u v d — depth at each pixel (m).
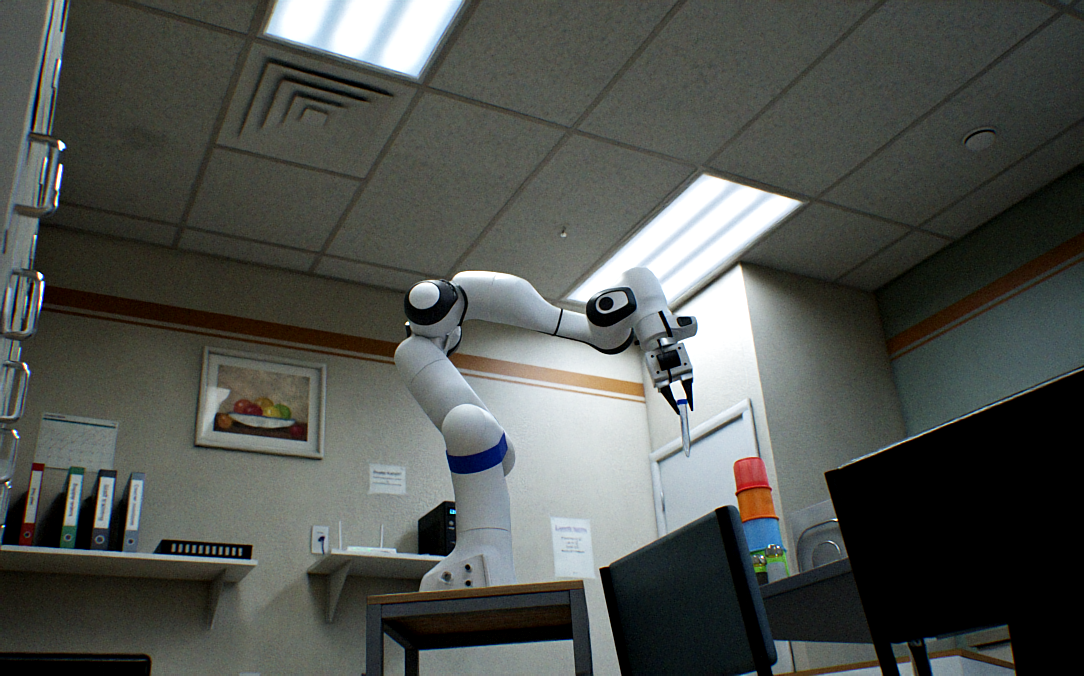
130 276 4.231
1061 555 1.144
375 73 3.426
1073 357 4.077
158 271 4.299
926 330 4.774
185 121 3.603
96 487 3.598
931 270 4.802
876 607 1.349
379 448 4.442
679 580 1.676
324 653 3.966
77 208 4.055
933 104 3.751
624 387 5.241
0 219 0.953
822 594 1.701
